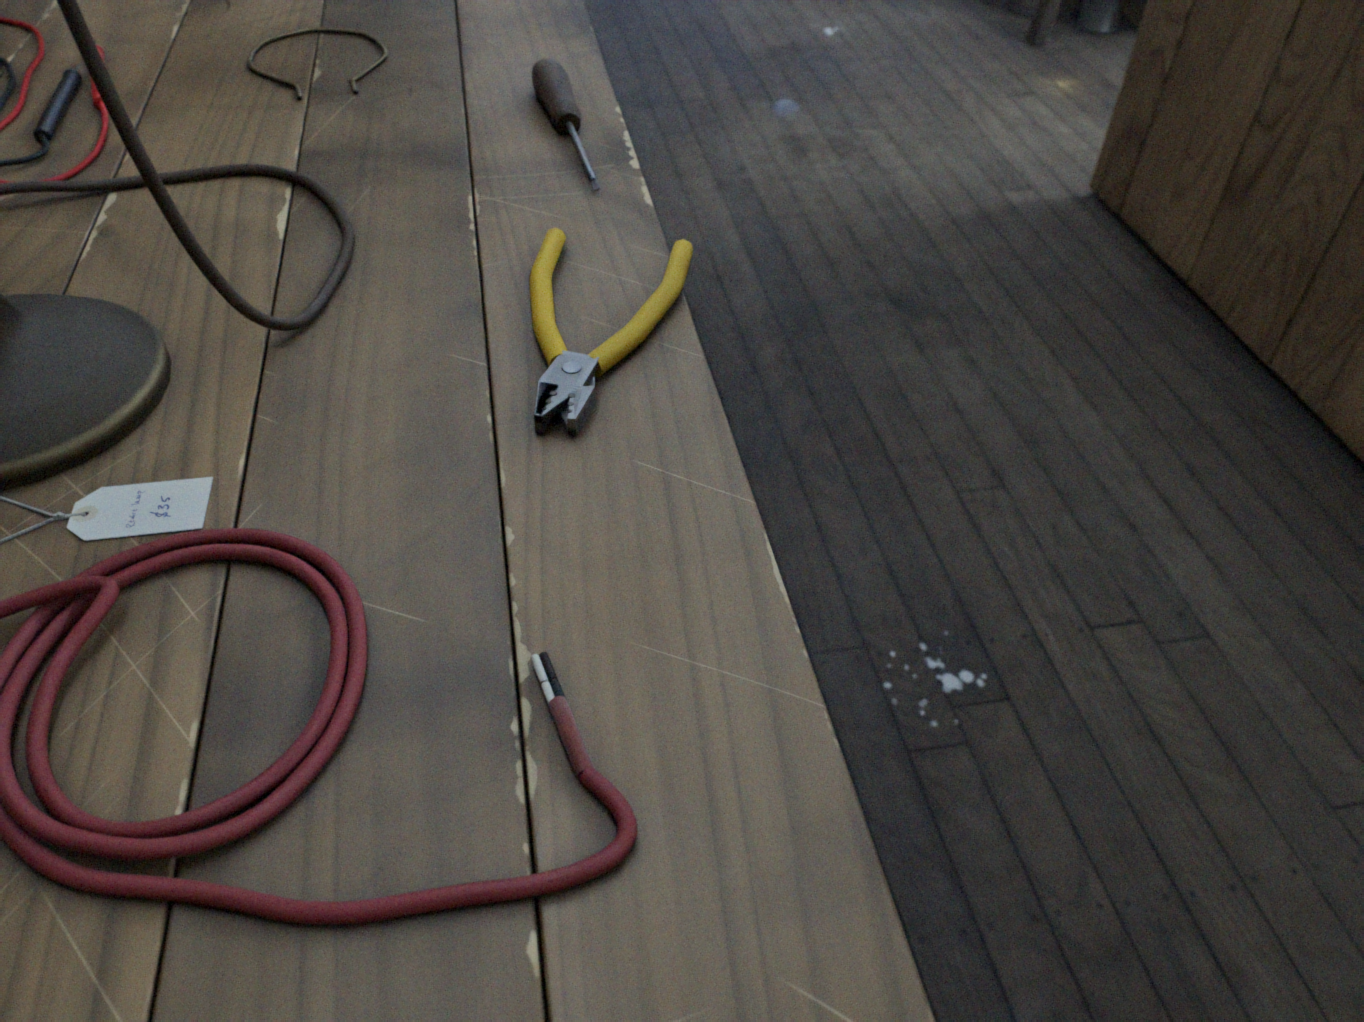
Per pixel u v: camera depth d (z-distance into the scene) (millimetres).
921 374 2023
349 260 549
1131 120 2376
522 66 750
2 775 316
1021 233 2433
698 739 342
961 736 1423
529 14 826
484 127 675
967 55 3232
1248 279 2061
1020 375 2028
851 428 1898
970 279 2280
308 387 473
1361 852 1313
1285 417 1951
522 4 843
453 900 296
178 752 334
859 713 1446
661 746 340
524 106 700
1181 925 1238
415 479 430
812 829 320
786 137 2778
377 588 387
